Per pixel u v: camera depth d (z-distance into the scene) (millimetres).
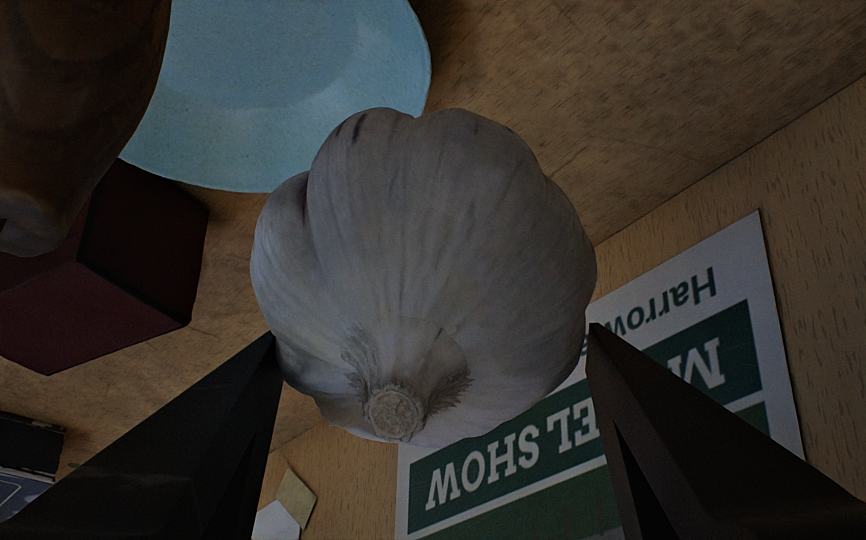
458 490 414
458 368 142
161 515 117
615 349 157
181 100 319
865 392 277
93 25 115
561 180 361
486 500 396
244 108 323
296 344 147
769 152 336
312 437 538
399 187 140
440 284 138
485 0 290
